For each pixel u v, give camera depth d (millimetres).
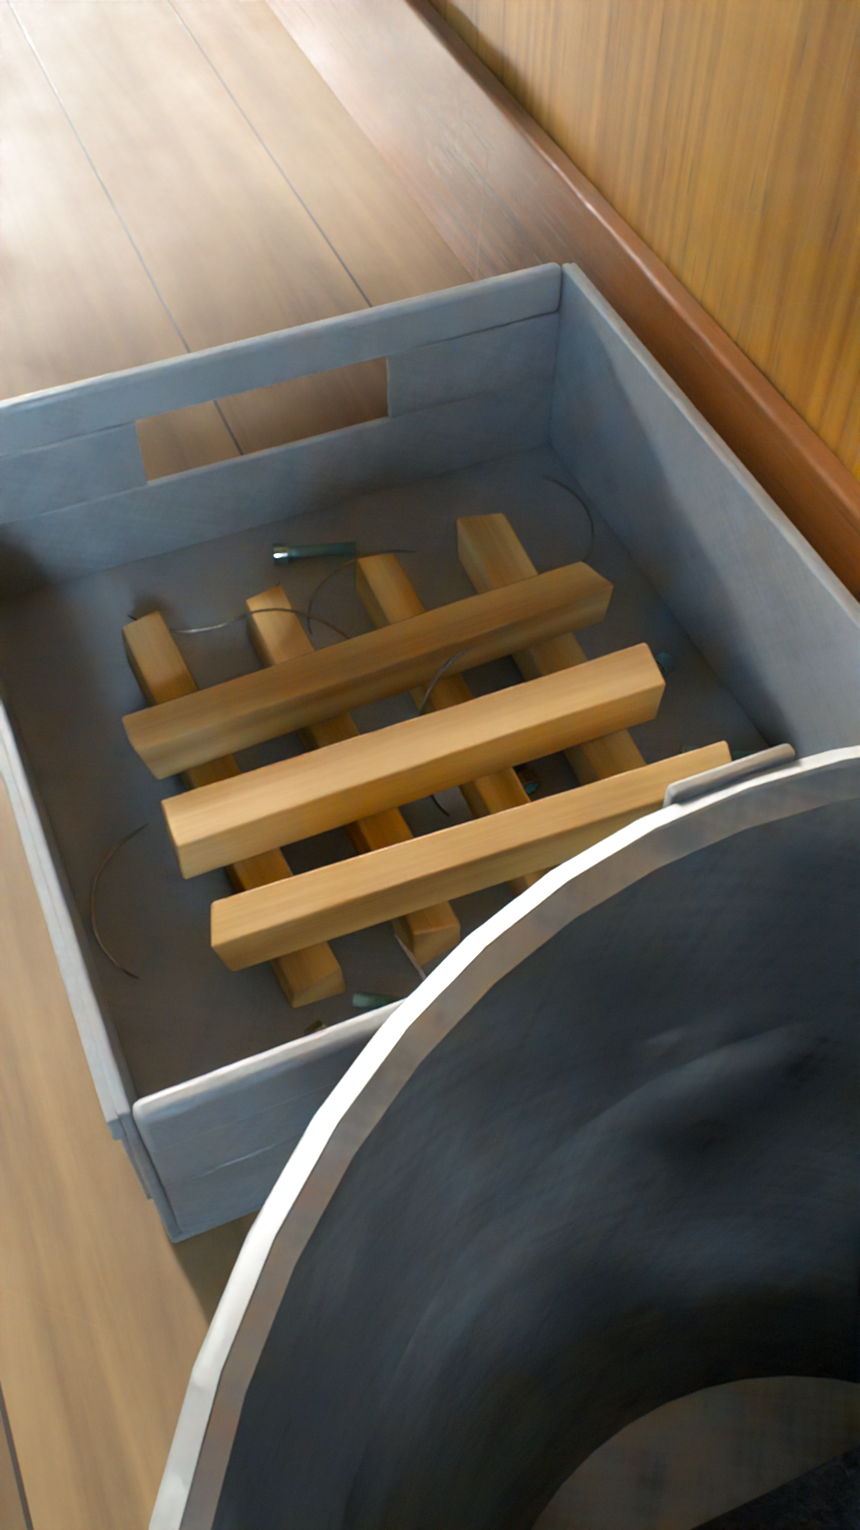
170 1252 449
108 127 860
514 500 653
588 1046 260
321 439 619
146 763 521
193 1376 183
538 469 666
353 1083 206
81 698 581
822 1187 346
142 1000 498
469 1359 295
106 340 733
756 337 543
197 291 759
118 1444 415
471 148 709
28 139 852
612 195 614
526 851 493
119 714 576
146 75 898
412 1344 262
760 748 566
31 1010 501
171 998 498
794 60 469
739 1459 407
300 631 577
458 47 696
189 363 563
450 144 732
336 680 535
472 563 613
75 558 613
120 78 896
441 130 738
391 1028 212
